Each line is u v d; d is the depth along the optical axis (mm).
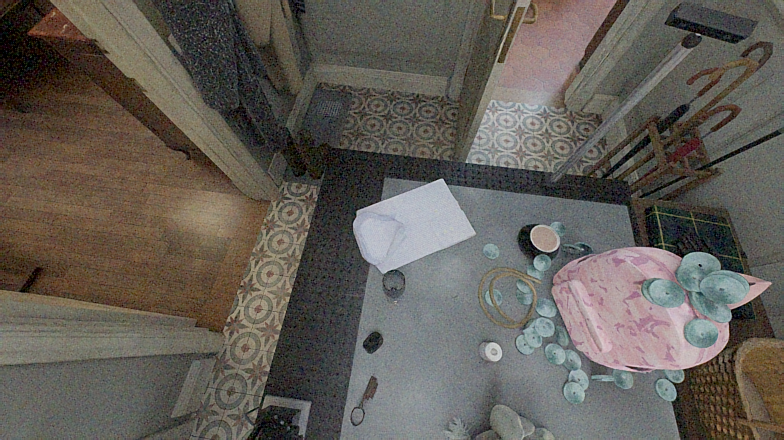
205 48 914
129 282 1584
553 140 2019
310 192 1829
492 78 1095
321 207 947
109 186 1836
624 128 1871
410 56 1945
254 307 1534
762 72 1142
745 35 478
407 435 693
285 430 595
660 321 529
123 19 803
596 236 911
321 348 771
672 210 1120
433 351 770
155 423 1124
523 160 1946
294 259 1646
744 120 1186
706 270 518
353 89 2210
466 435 677
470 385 737
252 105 1203
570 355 759
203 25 866
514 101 2171
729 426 780
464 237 887
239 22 1005
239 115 1280
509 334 789
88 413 864
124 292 1561
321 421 703
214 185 1845
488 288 840
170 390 1179
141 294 1558
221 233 1708
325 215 935
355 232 874
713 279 486
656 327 537
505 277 854
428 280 849
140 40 854
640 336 574
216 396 1364
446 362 759
